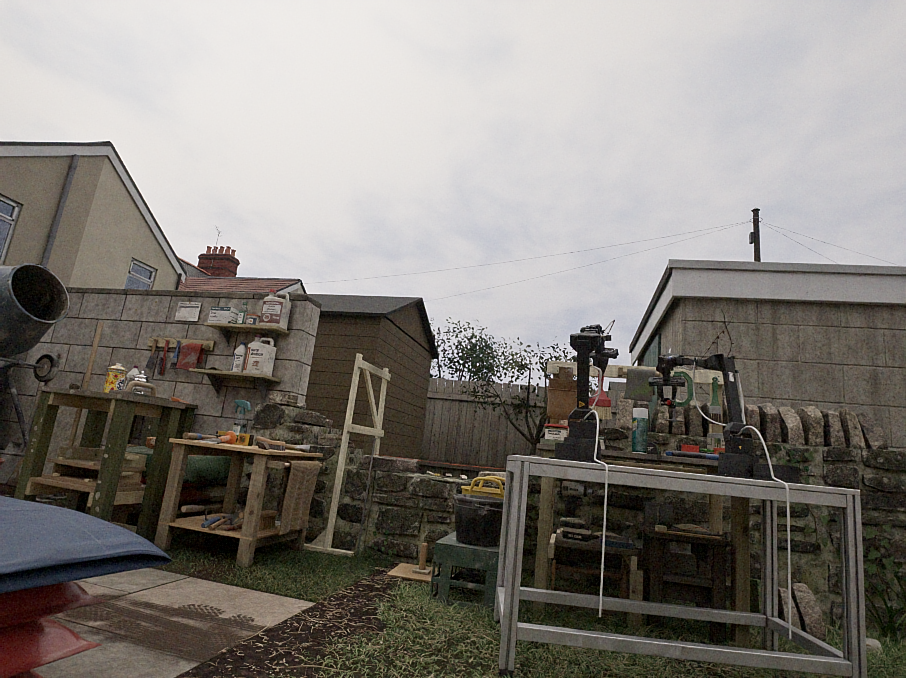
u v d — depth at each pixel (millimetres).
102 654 1263
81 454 2592
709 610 1818
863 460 2332
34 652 905
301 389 3705
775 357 2976
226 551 2522
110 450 2320
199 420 3679
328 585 2079
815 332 2958
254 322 3625
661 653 1404
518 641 1707
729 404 1791
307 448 2740
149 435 3271
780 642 1837
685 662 1641
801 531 2336
